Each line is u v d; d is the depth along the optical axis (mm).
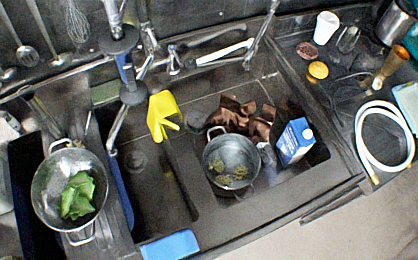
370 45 1121
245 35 1038
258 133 1023
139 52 887
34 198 638
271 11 880
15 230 677
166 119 882
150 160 1133
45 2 602
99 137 834
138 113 1029
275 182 976
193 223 740
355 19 1183
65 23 689
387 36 1058
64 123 847
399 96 945
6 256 610
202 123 1040
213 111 998
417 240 1532
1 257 631
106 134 1050
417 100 937
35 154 938
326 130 896
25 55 702
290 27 1056
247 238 710
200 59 987
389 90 1004
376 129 912
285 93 1014
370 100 970
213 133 1050
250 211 765
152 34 681
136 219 1018
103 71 884
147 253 683
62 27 695
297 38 1089
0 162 709
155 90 930
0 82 688
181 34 921
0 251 639
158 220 1024
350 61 1057
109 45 451
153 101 906
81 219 682
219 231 734
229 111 982
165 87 938
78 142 802
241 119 972
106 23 761
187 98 1086
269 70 1065
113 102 909
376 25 1117
